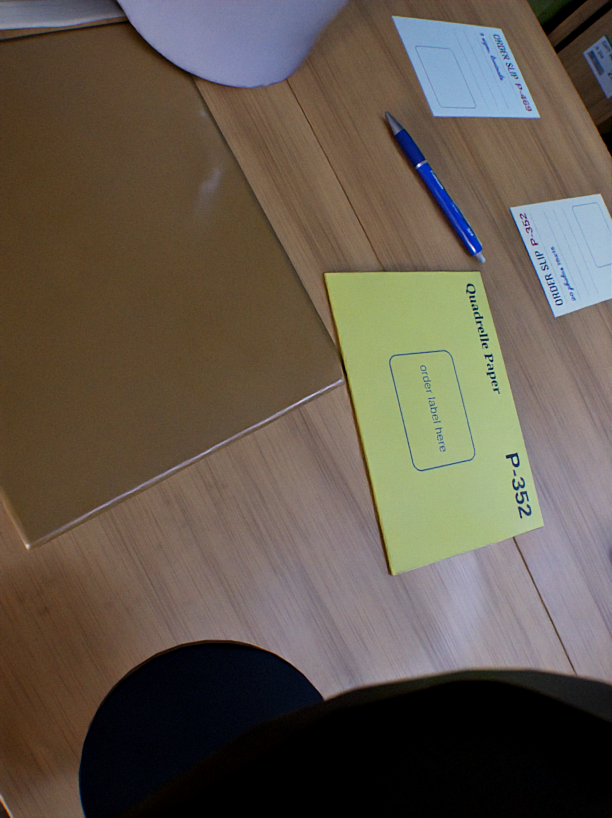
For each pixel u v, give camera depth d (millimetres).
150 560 346
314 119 471
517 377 508
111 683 321
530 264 548
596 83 1900
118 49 406
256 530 379
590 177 625
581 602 489
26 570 315
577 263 579
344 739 63
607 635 495
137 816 59
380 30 529
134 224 385
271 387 404
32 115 368
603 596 502
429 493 439
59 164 370
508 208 551
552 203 582
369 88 506
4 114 360
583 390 544
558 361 536
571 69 1942
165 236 393
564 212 587
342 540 404
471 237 506
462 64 569
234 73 425
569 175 608
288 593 379
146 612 338
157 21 395
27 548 317
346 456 419
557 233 575
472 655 430
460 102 554
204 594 355
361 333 442
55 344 347
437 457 449
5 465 321
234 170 427
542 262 554
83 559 329
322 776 57
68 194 369
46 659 309
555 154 605
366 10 527
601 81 1885
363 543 410
